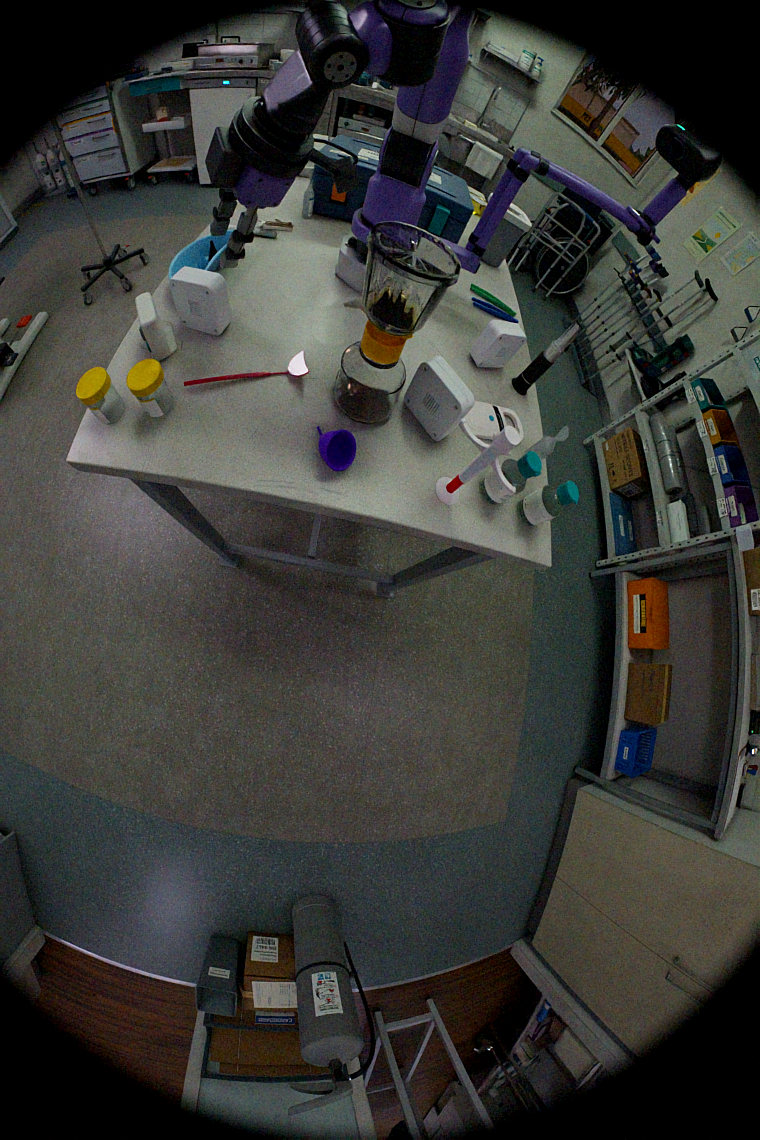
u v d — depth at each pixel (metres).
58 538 0.839
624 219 0.193
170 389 0.296
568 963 0.705
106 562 0.897
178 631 0.947
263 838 0.901
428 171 0.217
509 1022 0.923
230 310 0.332
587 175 1.027
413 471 0.363
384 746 1.078
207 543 0.775
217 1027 0.420
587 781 1.236
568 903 0.908
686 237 0.758
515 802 1.189
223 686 0.963
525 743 1.245
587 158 0.898
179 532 0.994
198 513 0.623
